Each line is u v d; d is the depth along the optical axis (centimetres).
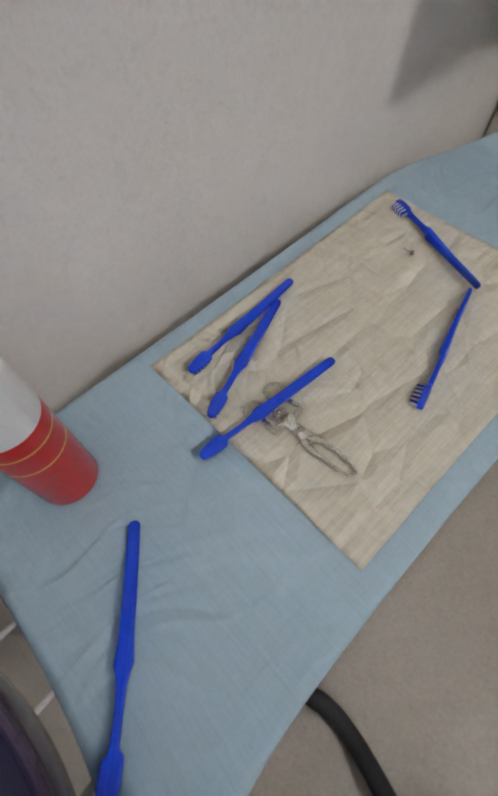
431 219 56.6
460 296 50.3
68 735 74.9
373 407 43.3
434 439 41.5
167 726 31.4
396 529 37.5
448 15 56.9
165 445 41.6
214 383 44.9
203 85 37.3
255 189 49.8
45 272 37.5
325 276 52.2
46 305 39.7
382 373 45.3
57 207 34.7
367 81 52.5
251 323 48.8
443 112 70.9
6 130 29.6
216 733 31.2
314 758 100.3
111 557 36.7
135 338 51.2
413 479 39.6
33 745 32.2
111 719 31.7
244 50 38.3
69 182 34.2
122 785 30.4
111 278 42.9
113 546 37.2
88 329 45.0
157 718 31.6
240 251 55.0
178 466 40.6
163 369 45.8
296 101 46.0
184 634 33.9
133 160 36.8
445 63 62.6
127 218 39.9
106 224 38.7
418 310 49.4
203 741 31.0
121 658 32.2
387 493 39.0
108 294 44.0
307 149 52.0
